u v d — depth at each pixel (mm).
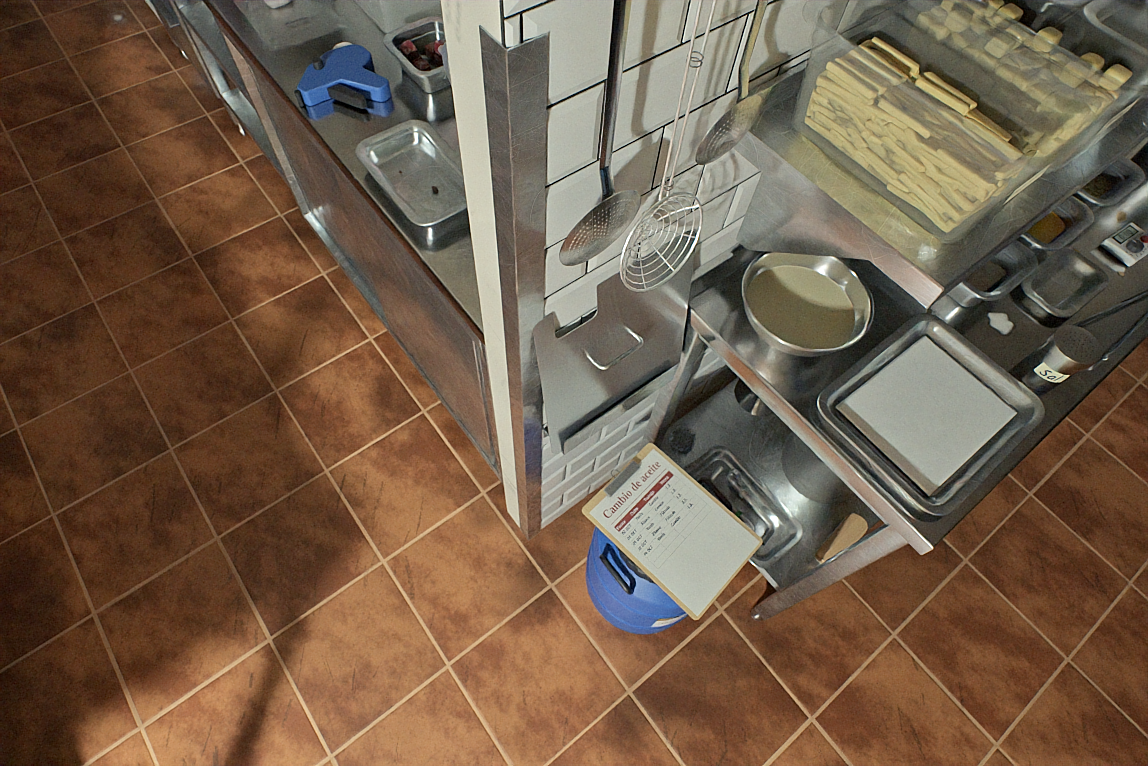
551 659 1697
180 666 1650
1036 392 1128
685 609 1292
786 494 1737
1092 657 1762
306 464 1926
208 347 2104
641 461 1440
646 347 1171
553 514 1815
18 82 2670
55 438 1930
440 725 1612
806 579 1392
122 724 1582
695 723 1640
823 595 1809
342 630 1708
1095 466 2042
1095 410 2141
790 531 1682
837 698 1683
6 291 2173
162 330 2127
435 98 1398
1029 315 1210
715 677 1694
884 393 1108
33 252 2256
